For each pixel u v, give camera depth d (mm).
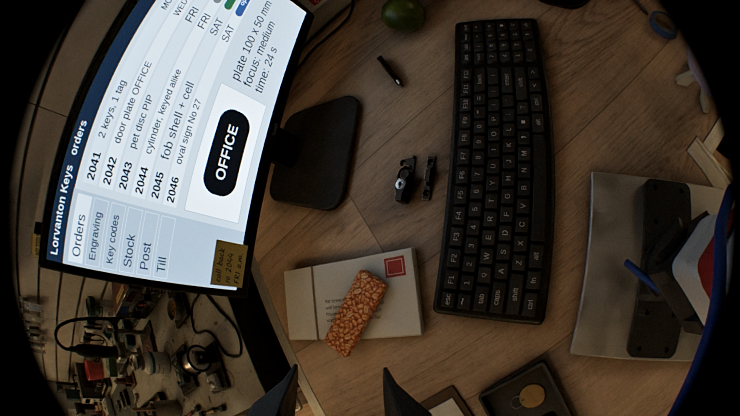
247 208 432
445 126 441
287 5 452
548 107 355
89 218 249
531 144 360
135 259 298
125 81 267
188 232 358
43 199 498
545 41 380
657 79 279
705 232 119
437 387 371
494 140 378
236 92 401
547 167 346
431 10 498
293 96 628
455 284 367
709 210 216
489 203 367
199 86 353
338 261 474
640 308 247
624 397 244
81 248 240
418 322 391
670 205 244
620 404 244
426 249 420
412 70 490
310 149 546
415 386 386
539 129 352
